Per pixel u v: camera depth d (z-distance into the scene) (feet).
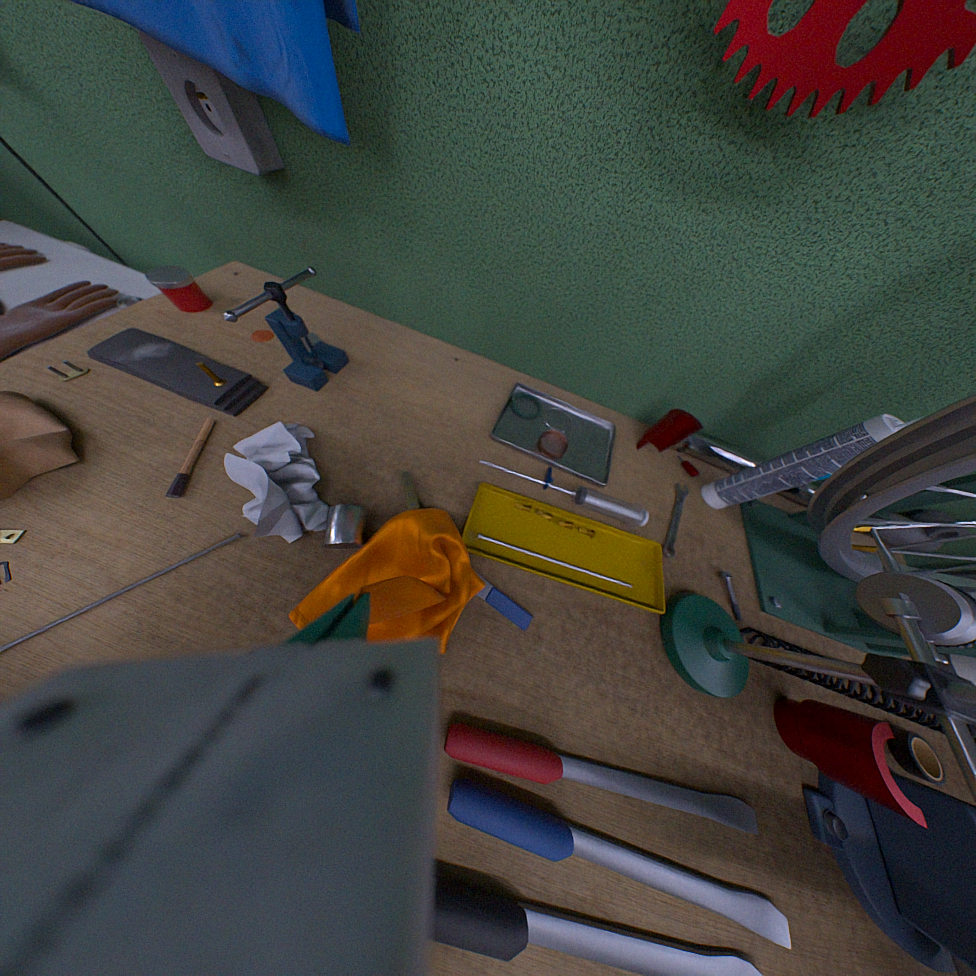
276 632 0.775
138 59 0.927
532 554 1.035
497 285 1.222
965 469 0.563
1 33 0.985
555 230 0.975
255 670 0.190
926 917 0.656
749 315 0.991
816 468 0.971
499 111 0.771
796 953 0.666
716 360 1.173
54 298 1.359
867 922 0.722
